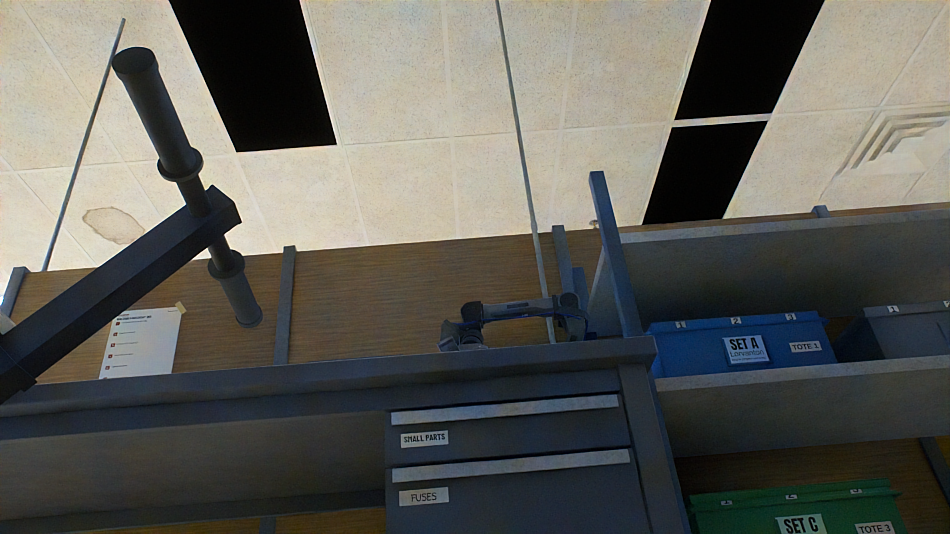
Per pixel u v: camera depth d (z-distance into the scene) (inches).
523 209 174.89
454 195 167.95
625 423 46.26
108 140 144.14
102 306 28.36
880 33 135.28
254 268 88.56
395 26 125.94
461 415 45.88
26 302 86.77
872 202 183.25
